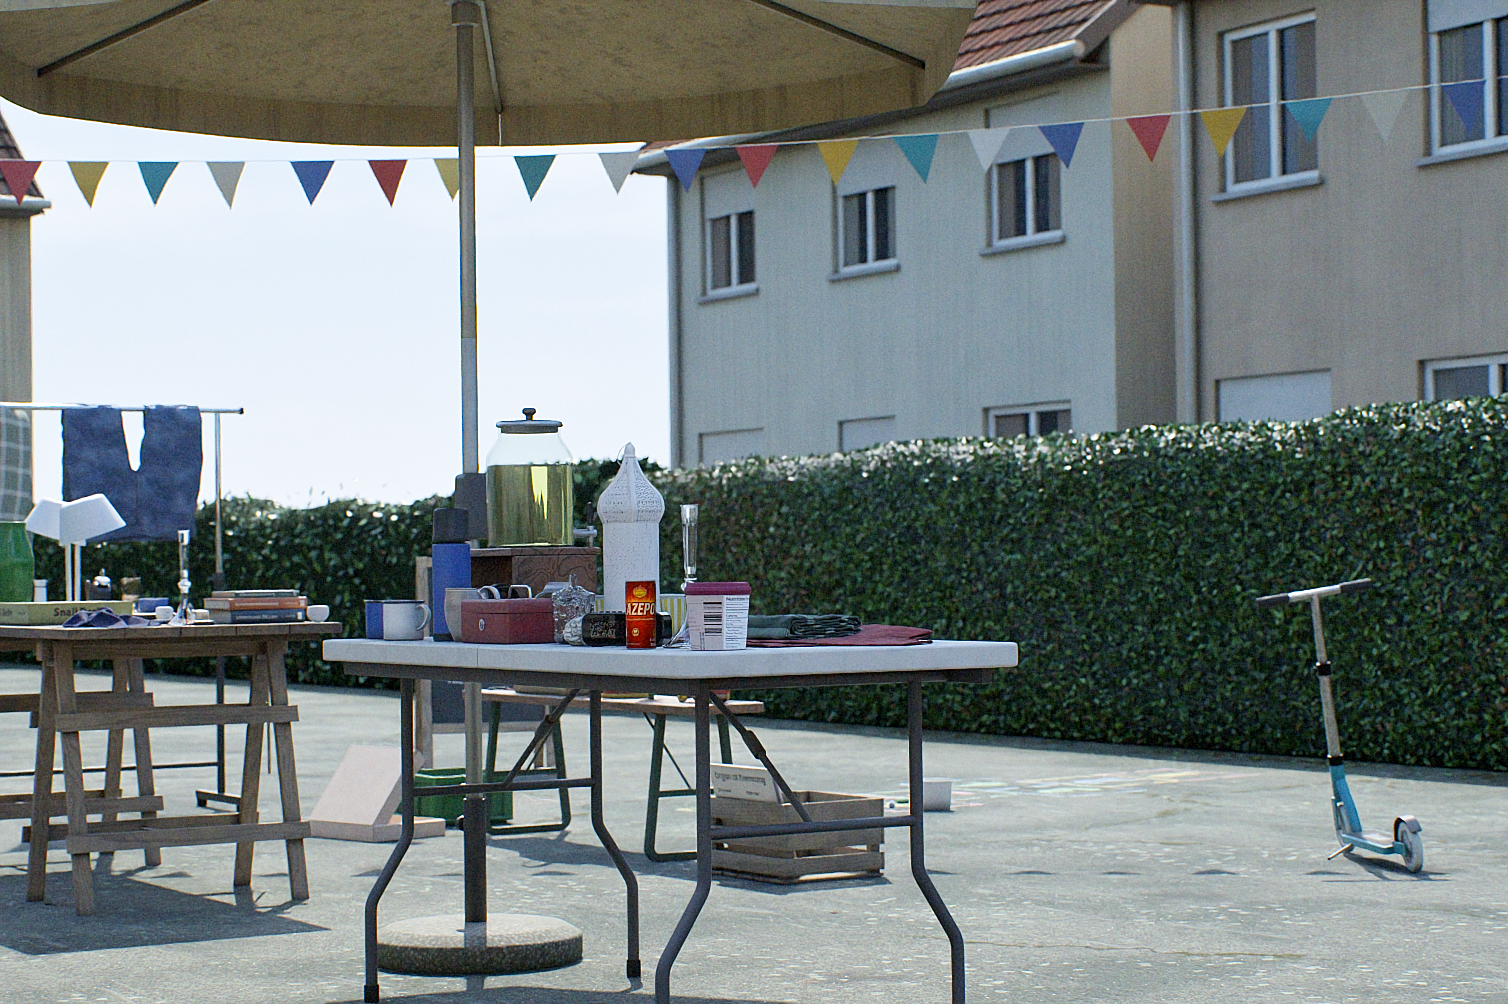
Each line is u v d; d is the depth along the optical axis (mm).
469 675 5485
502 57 7494
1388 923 6928
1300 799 10499
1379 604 12196
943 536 14904
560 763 9657
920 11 6524
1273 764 12290
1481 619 11716
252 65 7279
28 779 12449
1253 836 9129
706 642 4853
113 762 9019
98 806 8661
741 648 4871
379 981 6184
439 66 7487
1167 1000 5765
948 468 14918
